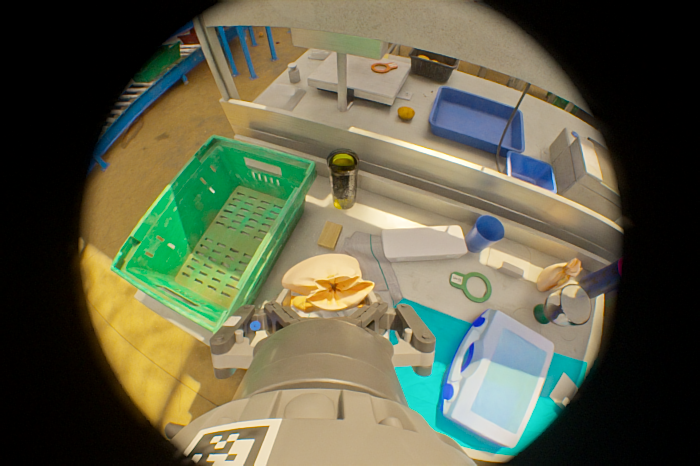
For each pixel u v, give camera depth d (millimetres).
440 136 696
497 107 730
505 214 611
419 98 791
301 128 635
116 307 1280
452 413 403
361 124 724
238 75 2366
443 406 429
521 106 799
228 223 624
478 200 611
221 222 626
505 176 524
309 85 769
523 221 604
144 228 460
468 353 495
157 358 1169
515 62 331
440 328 519
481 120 743
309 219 642
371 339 108
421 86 826
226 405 52
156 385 1104
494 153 670
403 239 576
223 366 130
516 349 450
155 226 482
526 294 553
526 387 416
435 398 457
